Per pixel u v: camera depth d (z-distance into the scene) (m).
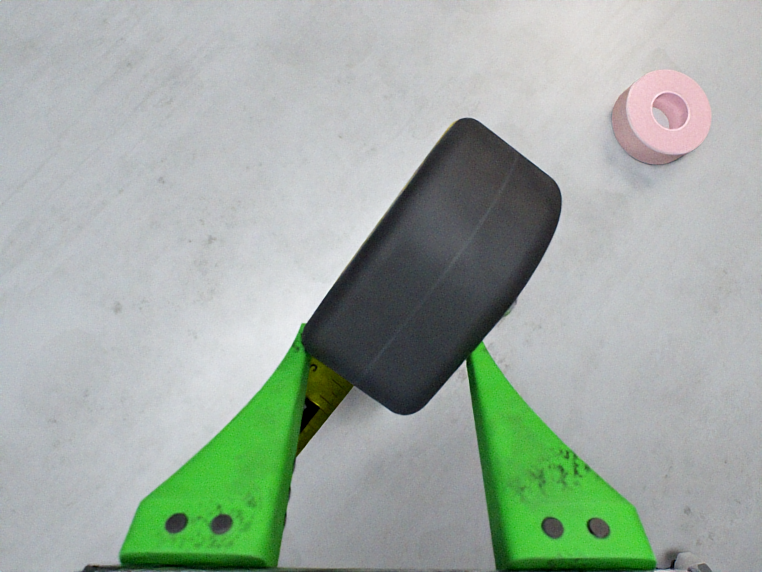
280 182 0.393
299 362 0.153
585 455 0.388
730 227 0.419
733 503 0.393
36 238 0.374
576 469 0.121
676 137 0.396
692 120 0.399
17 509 0.352
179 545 0.106
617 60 0.427
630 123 0.395
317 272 0.387
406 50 0.413
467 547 0.373
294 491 0.368
